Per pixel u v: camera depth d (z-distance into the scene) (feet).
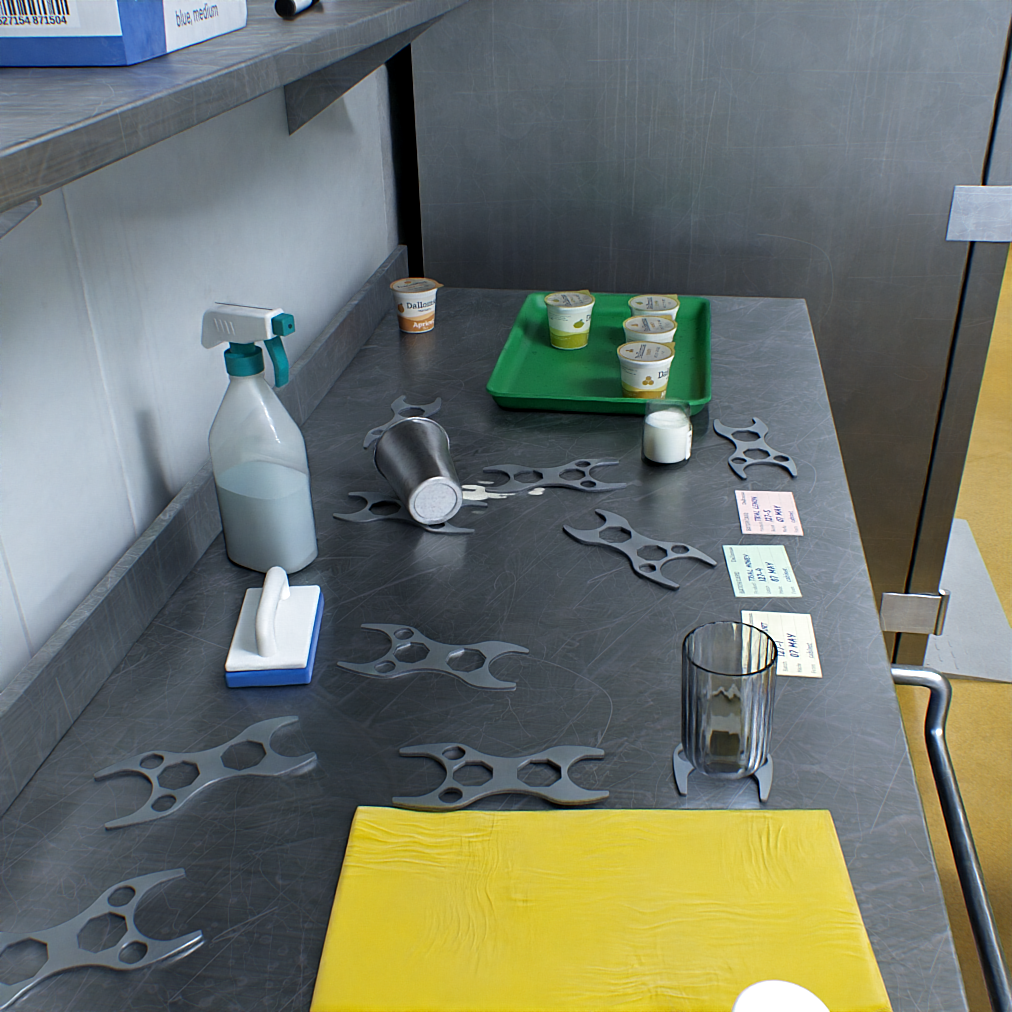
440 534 3.666
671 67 5.768
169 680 3.005
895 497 6.753
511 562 3.503
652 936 2.226
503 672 3.007
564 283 6.430
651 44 5.729
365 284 5.325
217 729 2.823
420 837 2.472
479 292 5.904
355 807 2.570
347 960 2.186
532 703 2.889
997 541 9.139
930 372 6.338
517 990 2.118
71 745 2.780
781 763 2.671
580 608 3.269
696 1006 2.080
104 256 3.330
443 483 3.610
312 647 3.047
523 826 2.496
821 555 3.503
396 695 2.929
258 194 4.483
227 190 4.182
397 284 5.352
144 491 3.672
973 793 6.605
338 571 3.476
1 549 2.916
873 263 6.090
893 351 6.313
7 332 2.875
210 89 2.113
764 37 5.628
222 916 2.301
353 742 2.769
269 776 2.658
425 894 2.331
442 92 6.016
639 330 4.685
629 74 5.818
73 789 2.641
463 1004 2.094
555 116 5.982
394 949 2.209
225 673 2.948
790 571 3.414
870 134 5.771
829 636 3.122
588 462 4.084
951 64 5.550
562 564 3.486
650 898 2.310
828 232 6.048
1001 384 12.013
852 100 5.705
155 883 2.367
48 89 1.971
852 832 2.472
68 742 2.790
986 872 6.074
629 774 2.649
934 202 5.884
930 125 5.703
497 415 4.498
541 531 3.670
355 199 5.780
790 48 5.633
